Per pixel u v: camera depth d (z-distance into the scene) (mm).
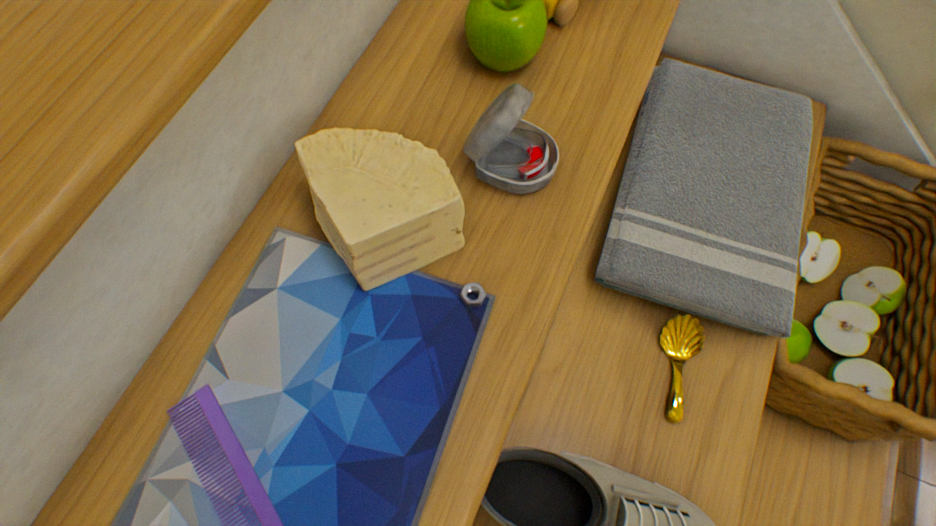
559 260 482
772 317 604
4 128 300
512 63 537
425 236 435
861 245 908
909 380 752
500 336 452
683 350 643
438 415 422
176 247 423
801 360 810
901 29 697
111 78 316
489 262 480
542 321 458
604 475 499
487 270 477
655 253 637
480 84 564
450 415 422
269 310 456
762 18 737
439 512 397
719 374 634
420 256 459
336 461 407
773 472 771
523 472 557
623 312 665
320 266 473
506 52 523
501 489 550
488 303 460
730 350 646
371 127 540
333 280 468
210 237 458
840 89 778
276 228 488
